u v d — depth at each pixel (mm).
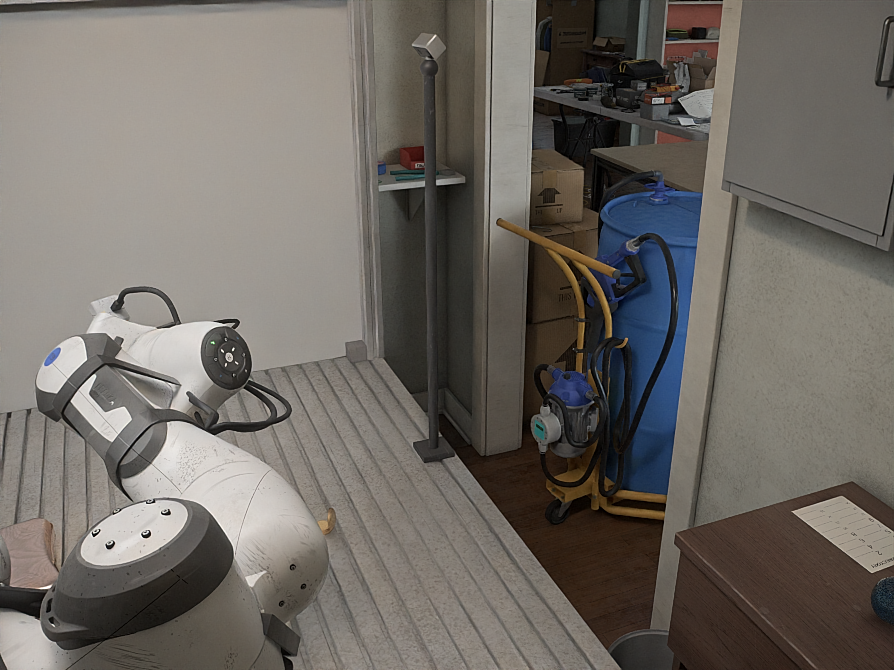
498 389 2864
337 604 1197
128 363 846
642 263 2299
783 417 1529
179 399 886
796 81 1246
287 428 1645
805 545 1228
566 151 7284
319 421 1670
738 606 1140
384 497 1436
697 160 3799
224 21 1582
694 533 1258
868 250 1293
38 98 1513
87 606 494
